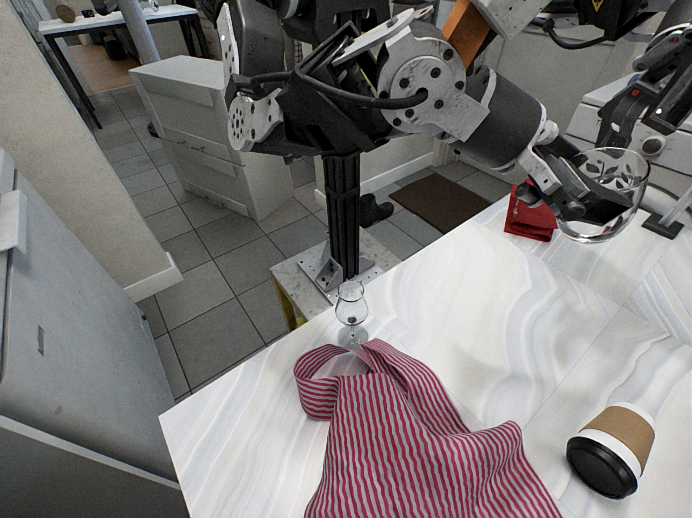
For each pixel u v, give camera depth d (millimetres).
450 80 186
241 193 1807
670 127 253
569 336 484
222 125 1506
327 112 242
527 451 377
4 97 874
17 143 945
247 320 1411
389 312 527
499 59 1817
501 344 479
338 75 252
